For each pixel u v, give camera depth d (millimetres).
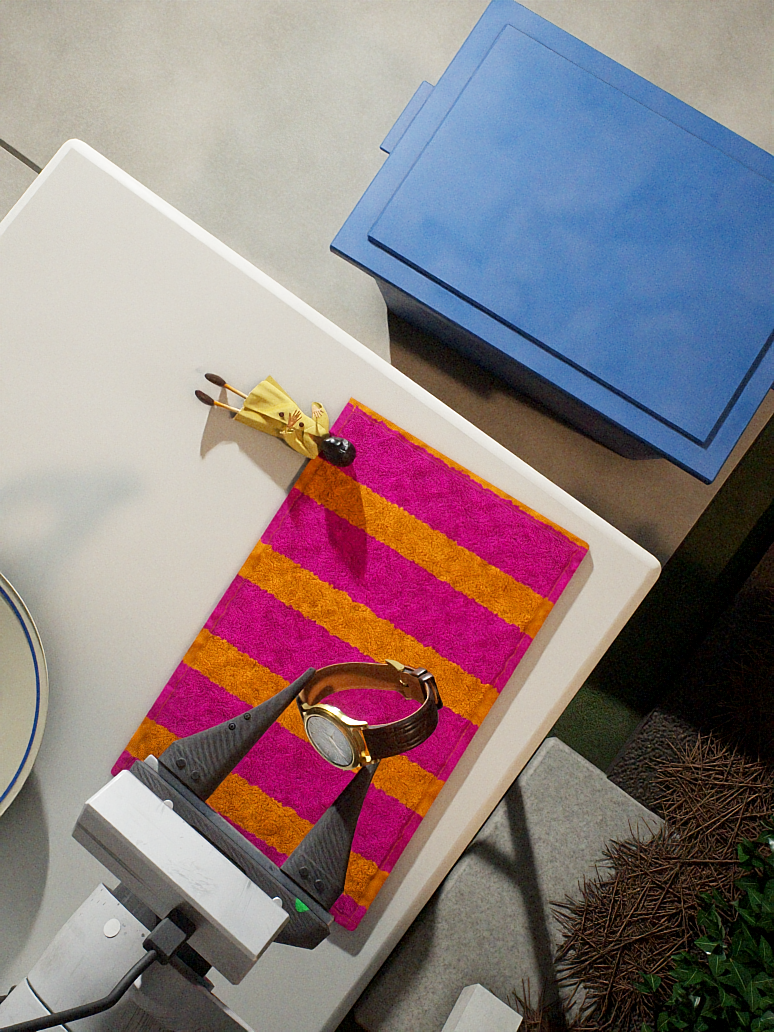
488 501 812
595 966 1460
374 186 1304
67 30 1635
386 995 1458
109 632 806
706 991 1161
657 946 1458
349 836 518
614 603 808
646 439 1271
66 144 847
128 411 823
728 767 1483
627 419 1274
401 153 1308
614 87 1311
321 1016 778
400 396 824
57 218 839
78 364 827
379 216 1296
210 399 814
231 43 1632
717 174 1298
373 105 1621
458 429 821
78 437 821
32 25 1636
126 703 801
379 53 1630
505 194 1296
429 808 793
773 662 1506
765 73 1625
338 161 1613
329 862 511
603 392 1277
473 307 1288
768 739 1490
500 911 1469
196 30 1634
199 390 813
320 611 804
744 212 1293
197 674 799
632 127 1304
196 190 1608
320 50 1630
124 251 836
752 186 1296
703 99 1621
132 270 835
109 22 1636
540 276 1286
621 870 1475
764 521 1556
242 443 821
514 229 1291
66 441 821
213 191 1608
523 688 801
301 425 806
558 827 1481
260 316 831
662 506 1559
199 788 518
